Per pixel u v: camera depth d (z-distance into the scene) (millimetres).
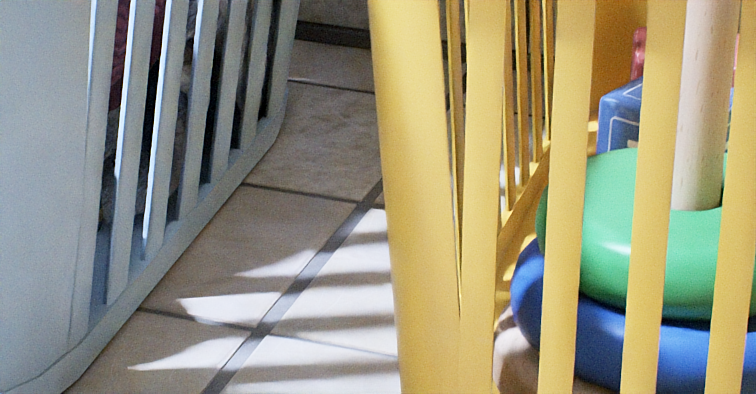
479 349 555
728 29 575
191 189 696
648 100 508
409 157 537
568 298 540
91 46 570
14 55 535
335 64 873
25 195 561
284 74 783
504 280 685
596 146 735
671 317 576
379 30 529
